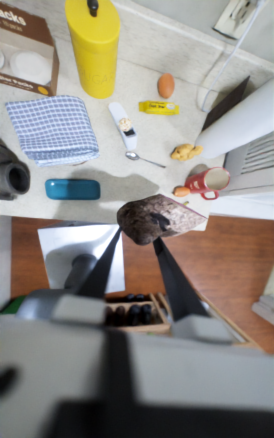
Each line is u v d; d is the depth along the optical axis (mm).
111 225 592
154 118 379
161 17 262
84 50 240
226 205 554
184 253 1558
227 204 554
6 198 304
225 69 335
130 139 337
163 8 262
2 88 305
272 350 2314
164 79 331
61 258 580
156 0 253
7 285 1217
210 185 422
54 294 326
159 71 355
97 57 248
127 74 346
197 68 339
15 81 292
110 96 348
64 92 328
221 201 546
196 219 148
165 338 60
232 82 364
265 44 300
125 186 402
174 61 328
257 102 246
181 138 405
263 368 50
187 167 427
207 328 67
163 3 256
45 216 377
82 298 63
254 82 359
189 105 390
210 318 74
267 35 285
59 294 328
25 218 1167
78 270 462
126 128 317
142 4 260
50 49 290
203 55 310
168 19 265
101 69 271
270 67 323
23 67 289
